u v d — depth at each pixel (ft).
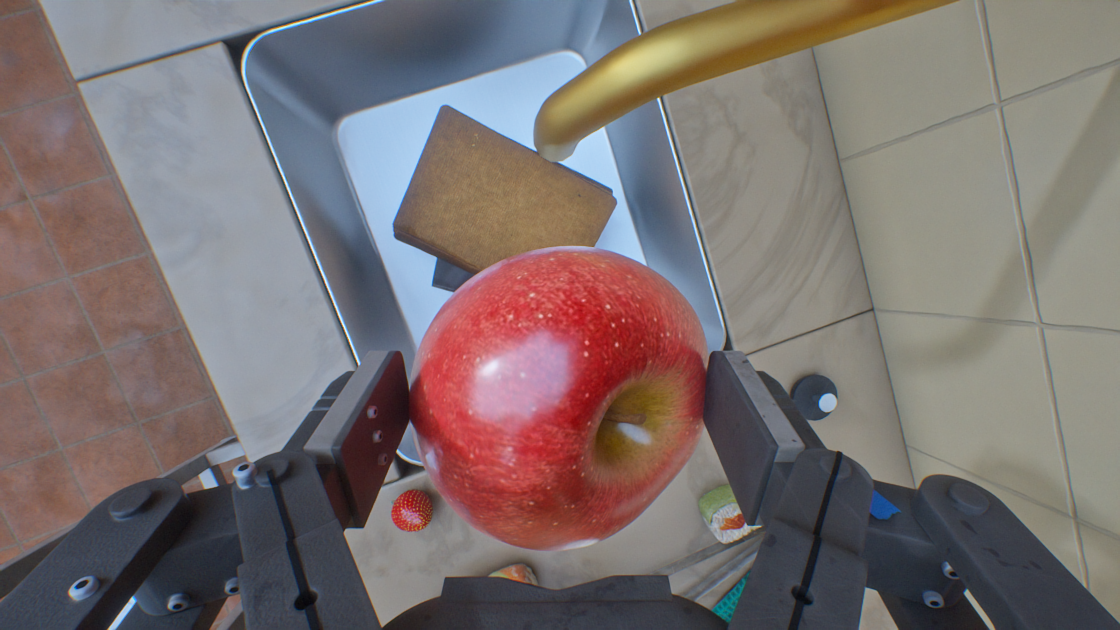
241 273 1.312
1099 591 1.119
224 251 1.301
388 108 1.876
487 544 1.480
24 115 3.689
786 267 1.486
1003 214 1.044
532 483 0.323
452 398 0.333
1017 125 0.959
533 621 0.192
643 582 0.211
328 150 1.774
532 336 0.318
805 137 1.446
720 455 0.371
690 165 1.417
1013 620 0.195
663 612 0.196
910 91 1.158
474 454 0.325
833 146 1.459
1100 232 0.886
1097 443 1.014
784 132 1.437
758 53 0.537
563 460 0.323
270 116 1.338
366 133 1.878
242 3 1.238
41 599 0.195
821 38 0.551
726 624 0.197
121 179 1.254
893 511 0.257
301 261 1.326
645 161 1.661
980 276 1.143
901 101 1.190
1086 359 0.980
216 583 0.253
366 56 1.517
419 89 1.865
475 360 0.328
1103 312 0.924
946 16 1.021
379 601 1.462
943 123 1.105
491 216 1.651
